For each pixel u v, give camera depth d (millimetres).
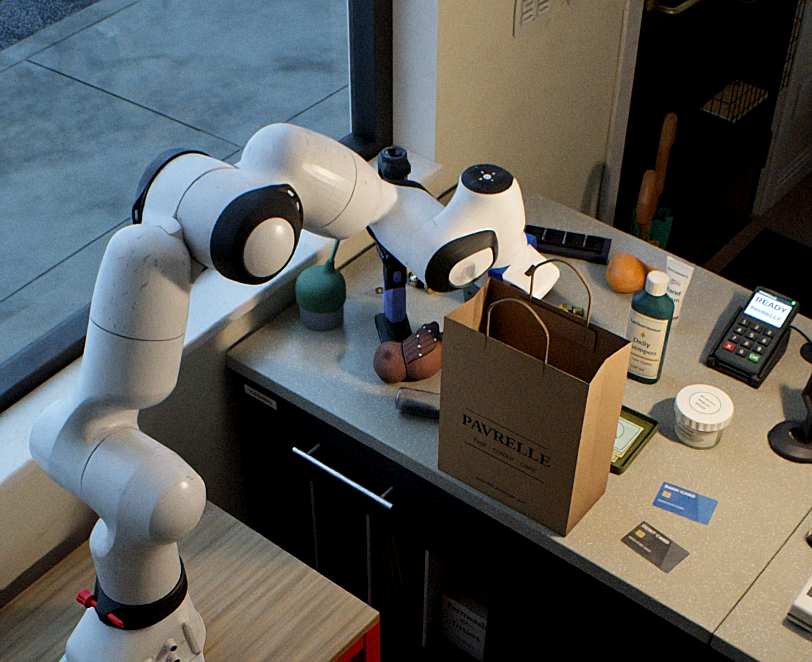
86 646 1663
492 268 1684
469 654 2217
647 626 2674
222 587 1818
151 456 1433
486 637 2059
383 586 2268
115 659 1649
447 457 1792
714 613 1657
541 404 1593
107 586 1609
